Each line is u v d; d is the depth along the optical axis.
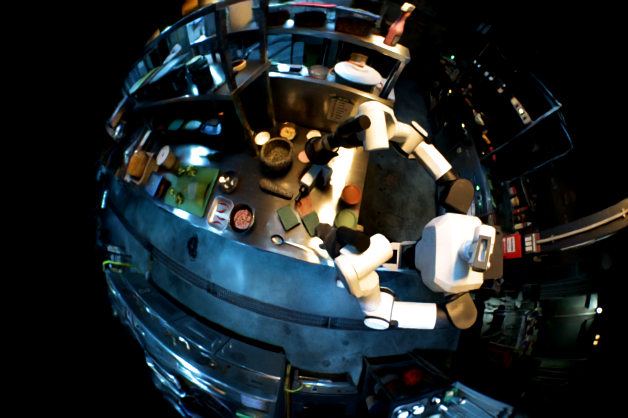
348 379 1.039
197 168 0.564
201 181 0.563
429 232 0.538
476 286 0.411
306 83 0.573
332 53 1.608
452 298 0.416
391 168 2.026
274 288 1.254
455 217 0.472
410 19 2.330
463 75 1.606
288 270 1.347
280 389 0.579
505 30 0.699
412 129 0.515
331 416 0.557
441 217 0.515
